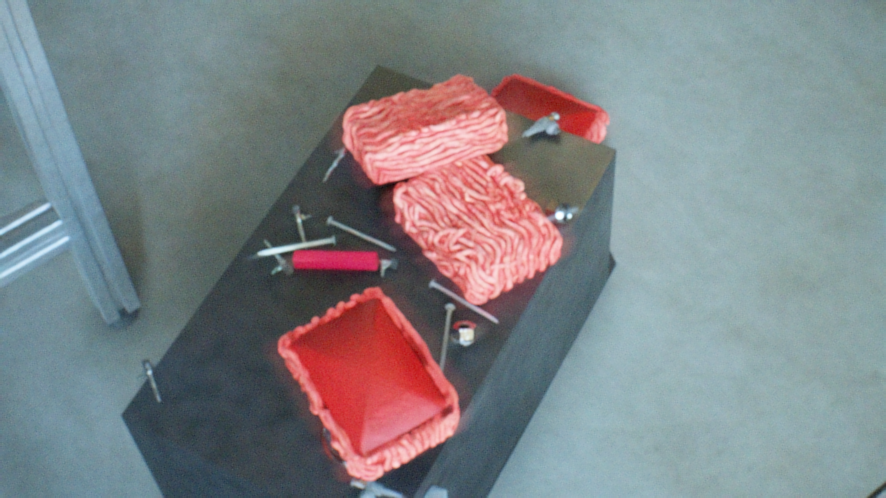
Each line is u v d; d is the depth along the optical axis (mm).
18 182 1714
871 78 1806
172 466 1253
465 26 1886
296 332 1159
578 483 1424
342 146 1434
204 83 1825
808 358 1520
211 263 1627
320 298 1307
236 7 1922
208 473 1213
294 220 1364
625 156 1727
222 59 1854
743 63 1829
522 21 1890
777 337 1541
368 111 1388
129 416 1218
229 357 1262
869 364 1510
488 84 1813
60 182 1359
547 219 1321
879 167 1704
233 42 1876
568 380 1512
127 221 1671
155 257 1633
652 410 1482
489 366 1253
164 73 1839
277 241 1353
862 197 1672
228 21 1903
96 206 1414
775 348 1531
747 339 1540
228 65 1847
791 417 1469
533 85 1748
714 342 1539
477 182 1360
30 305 1585
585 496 1413
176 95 1812
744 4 1904
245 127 1772
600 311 1573
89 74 1841
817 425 1460
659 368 1519
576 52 1849
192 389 1238
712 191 1686
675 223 1655
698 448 1448
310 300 1305
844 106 1774
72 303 1587
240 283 1319
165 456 1240
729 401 1486
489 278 1276
